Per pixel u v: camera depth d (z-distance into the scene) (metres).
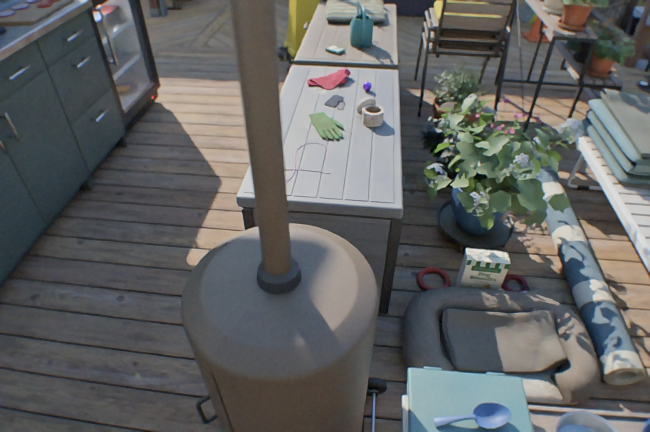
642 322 1.786
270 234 0.848
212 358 0.866
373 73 2.242
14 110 1.826
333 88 2.110
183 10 5.008
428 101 3.267
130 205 2.366
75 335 1.749
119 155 2.734
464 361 1.560
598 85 2.501
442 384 1.214
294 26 3.508
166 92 3.394
